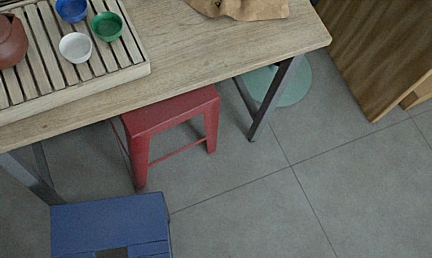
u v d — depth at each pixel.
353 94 1.821
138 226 1.084
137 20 0.988
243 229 1.553
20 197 1.524
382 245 1.578
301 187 1.639
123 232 1.075
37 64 0.866
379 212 1.628
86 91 0.877
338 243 1.566
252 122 1.730
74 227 1.068
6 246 1.454
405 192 1.671
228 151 1.670
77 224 1.072
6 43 0.797
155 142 1.656
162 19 0.995
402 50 1.460
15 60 0.827
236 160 1.658
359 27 1.634
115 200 1.105
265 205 1.597
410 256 1.572
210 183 1.611
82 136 1.638
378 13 1.510
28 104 0.826
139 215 1.095
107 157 1.614
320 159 1.693
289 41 1.005
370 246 1.573
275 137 1.713
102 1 0.992
